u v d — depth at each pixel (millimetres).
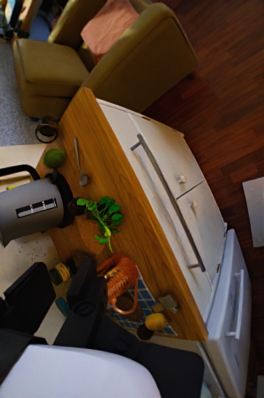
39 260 566
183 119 962
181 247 397
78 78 667
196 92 853
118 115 418
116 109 425
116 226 341
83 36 629
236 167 860
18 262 503
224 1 509
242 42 574
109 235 326
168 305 320
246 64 618
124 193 324
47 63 553
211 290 452
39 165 520
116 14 489
